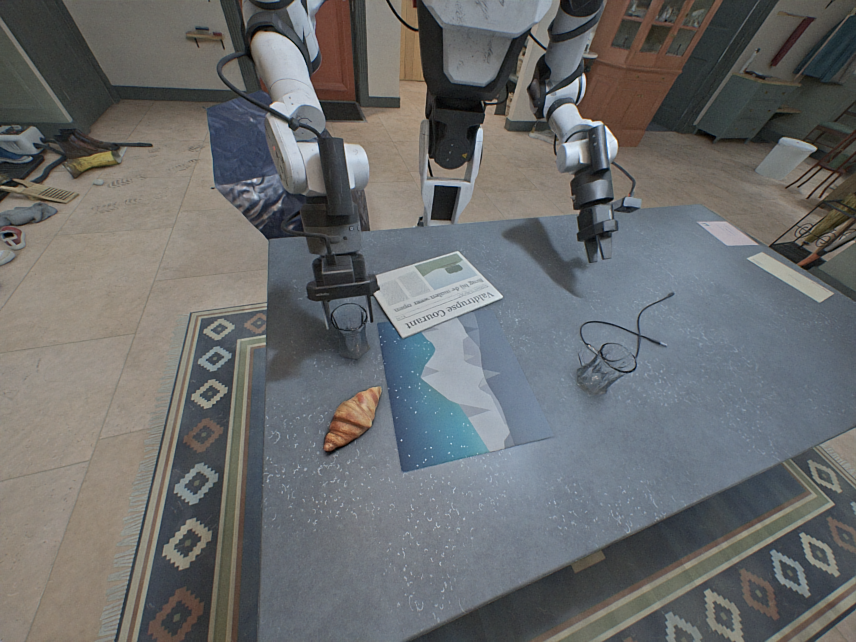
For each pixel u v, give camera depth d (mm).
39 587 879
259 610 363
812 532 1207
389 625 367
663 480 515
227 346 1447
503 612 952
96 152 2332
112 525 985
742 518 1211
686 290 869
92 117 2752
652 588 1034
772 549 1152
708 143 4623
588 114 3695
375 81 3750
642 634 956
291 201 1556
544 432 544
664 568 1074
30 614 844
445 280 766
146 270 1704
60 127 2476
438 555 416
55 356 1326
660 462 535
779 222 3071
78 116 2543
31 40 2255
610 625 961
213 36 2965
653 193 3182
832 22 4158
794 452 577
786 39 4144
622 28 3401
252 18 421
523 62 3472
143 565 929
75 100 2584
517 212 2600
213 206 2163
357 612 371
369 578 392
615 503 483
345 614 369
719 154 4325
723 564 1102
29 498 1005
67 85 2536
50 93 2342
